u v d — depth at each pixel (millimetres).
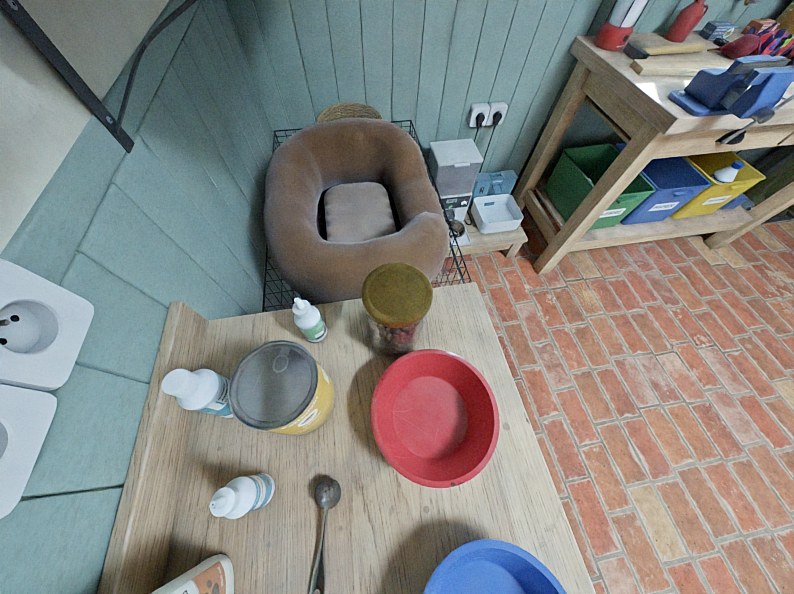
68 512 248
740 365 1339
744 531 1023
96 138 329
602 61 986
